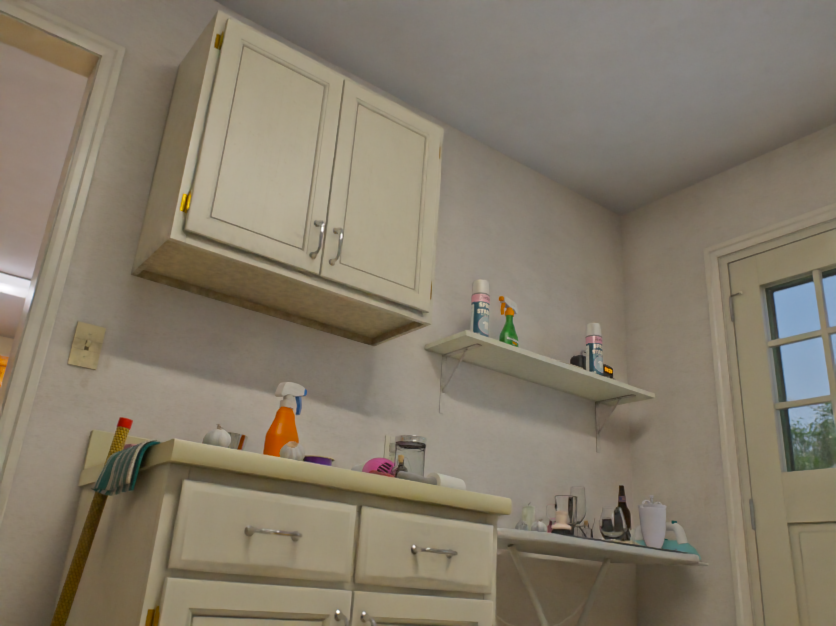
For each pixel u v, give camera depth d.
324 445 2.192
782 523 2.499
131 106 2.094
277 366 2.164
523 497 2.632
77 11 2.068
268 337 2.171
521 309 2.886
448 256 2.716
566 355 2.981
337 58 2.585
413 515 1.568
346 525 1.458
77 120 2.077
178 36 2.250
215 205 1.817
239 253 1.838
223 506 1.317
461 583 1.593
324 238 1.994
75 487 1.751
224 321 2.098
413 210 2.226
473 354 2.541
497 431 2.638
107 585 1.393
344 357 2.317
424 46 2.500
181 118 1.987
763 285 2.812
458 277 2.719
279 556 1.357
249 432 2.057
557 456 2.795
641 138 2.905
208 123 1.858
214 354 2.053
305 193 1.995
